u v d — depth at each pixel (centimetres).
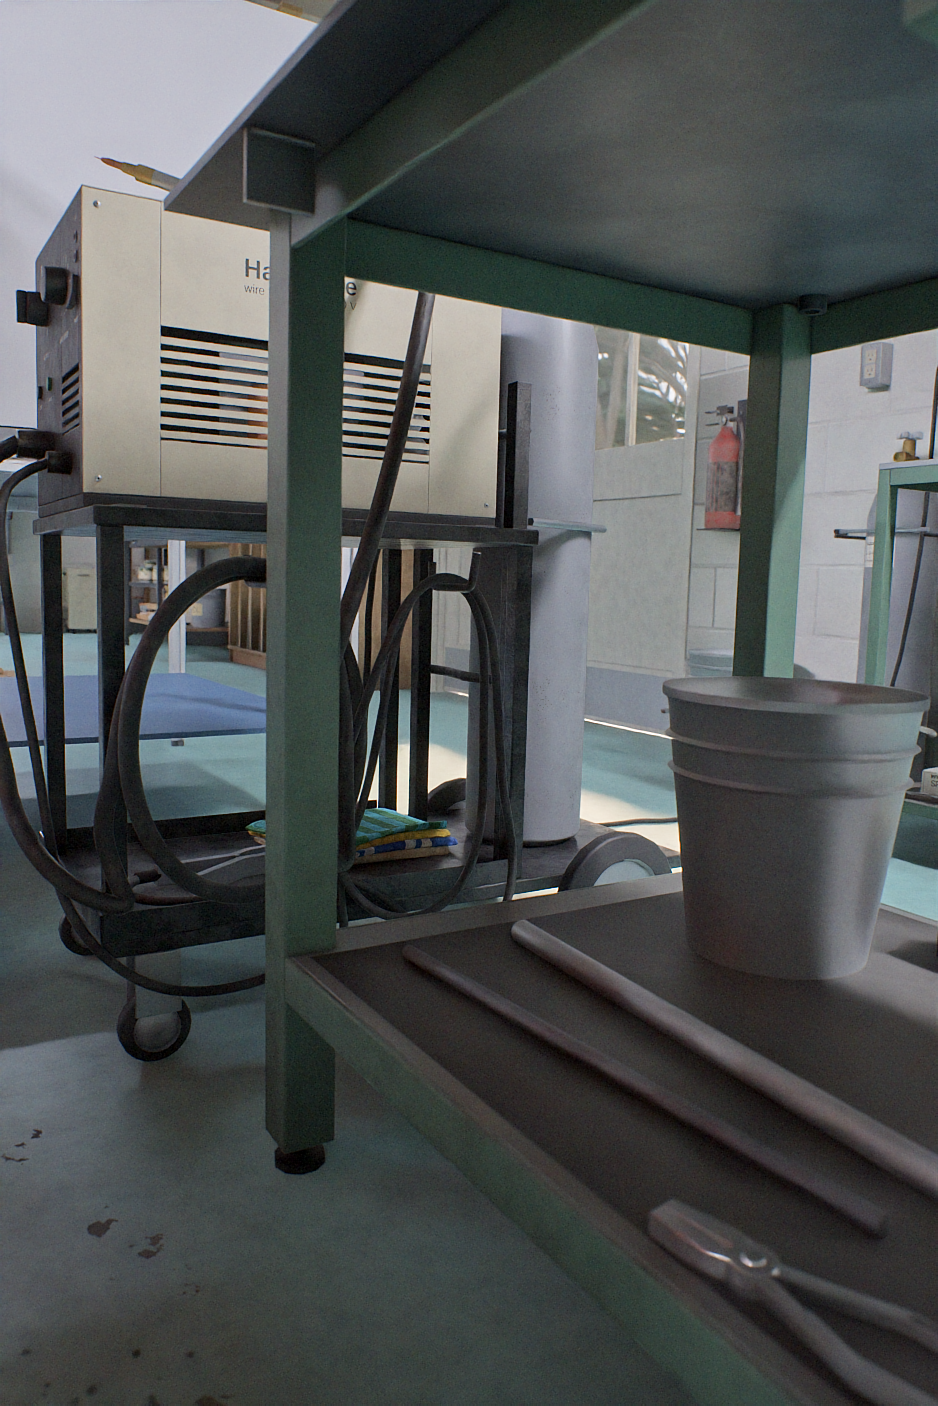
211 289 109.9
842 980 86.3
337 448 85.5
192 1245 81.5
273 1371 68.5
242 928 114.9
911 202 80.6
